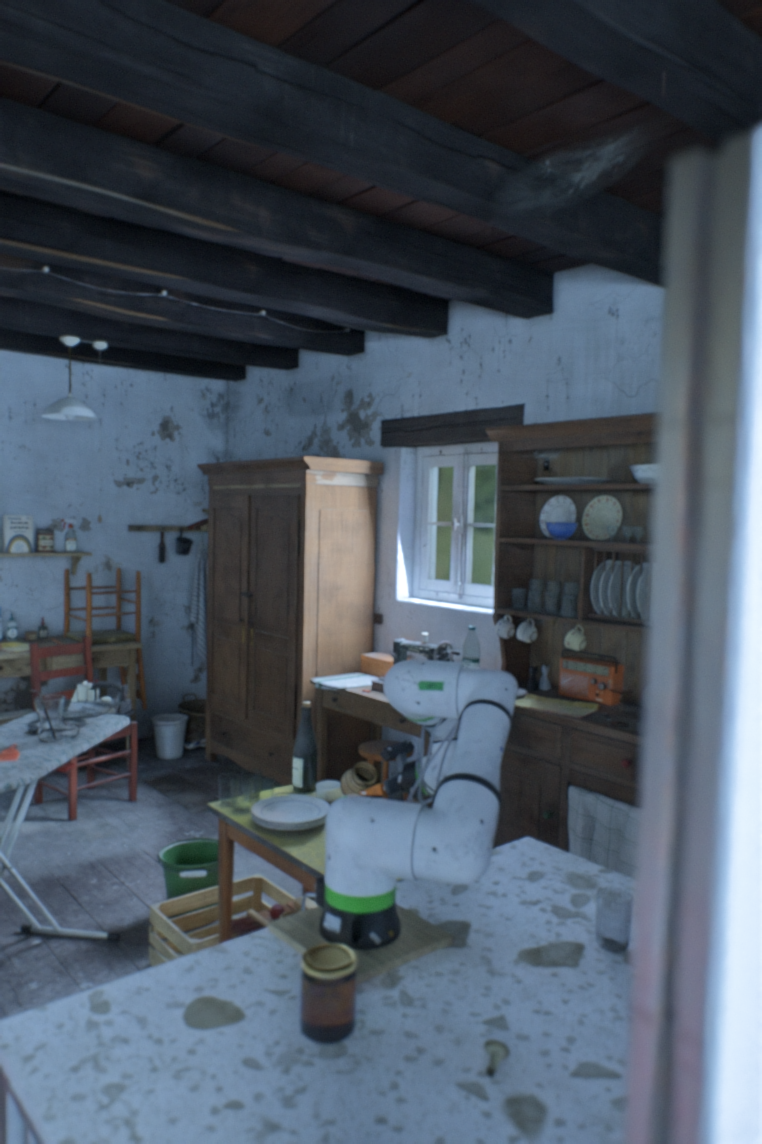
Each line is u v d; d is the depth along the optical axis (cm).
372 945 150.7
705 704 36.3
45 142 239.9
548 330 386.5
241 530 507.3
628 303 353.2
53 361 543.9
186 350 497.5
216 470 528.0
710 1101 36.6
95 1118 109.6
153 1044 125.1
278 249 299.2
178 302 416.6
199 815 452.5
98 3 175.5
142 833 425.3
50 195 252.7
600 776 316.2
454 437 436.4
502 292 361.9
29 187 247.0
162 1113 110.8
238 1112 111.4
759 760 36.6
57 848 404.0
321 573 463.5
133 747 468.3
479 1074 120.2
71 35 172.5
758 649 35.9
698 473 37.3
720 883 36.0
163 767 535.4
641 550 326.3
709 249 36.6
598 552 348.1
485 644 422.3
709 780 36.3
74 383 553.0
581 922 166.5
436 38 197.5
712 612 36.0
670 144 250.6
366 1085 117.3
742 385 34.8
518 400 401.7
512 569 385.0
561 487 349.8
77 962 302.9
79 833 423.3
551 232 277.1
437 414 446.3
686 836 38.2
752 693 35.8
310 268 382.3
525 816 345.9
